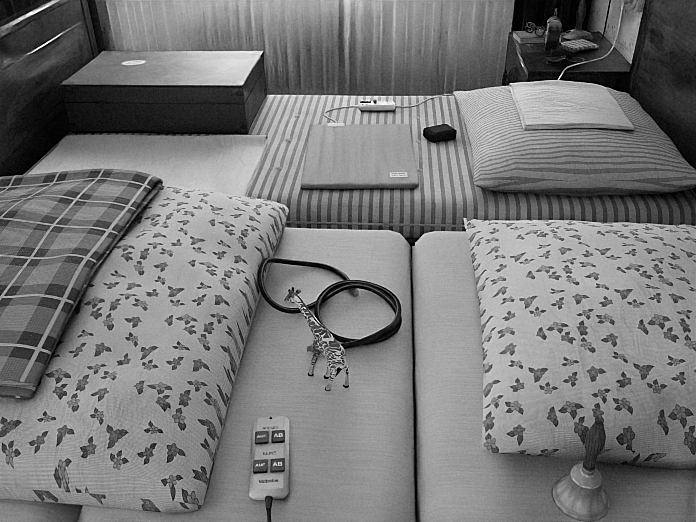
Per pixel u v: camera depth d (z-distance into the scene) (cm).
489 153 181.6
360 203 180.5
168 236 135.0
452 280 148.4
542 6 315.0
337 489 102.6
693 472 103.6
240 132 219.7
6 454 96.6
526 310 118.2
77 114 220.9
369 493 101.8
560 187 176.7
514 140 182.4
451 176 191.5
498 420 103.8
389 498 101.3
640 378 104.0
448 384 120.7
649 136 183.2
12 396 100.2
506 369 110.2
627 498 100.1
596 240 134.5
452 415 114.3
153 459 96.5
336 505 100.2
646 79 228.2
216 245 136.1
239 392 120.2
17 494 100.2
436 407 116.9
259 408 116.7
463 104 218.9
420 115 233.6
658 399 101.6
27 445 96.9
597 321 112.8
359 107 234.9
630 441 99.7
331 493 102.0
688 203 175.5
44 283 115.4
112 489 96.5
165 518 99.6
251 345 131.3
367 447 109.3
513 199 178.9
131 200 142.4
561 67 253.0
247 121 219.8
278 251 159.8
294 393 119.5
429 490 103.8
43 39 217.2
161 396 102.6
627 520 96.9
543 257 130.2
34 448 96.7
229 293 125.0
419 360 130.2
